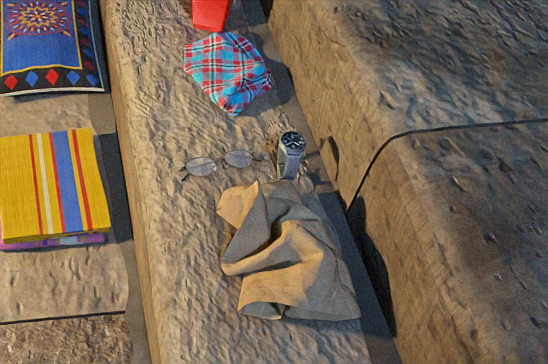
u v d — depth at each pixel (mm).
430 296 776
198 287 940
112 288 1159
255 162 1079
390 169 857
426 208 794
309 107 1110
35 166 1274
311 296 862
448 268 748
